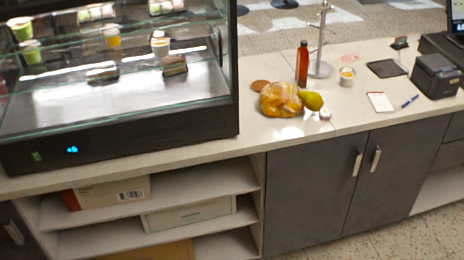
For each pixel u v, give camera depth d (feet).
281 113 5.039
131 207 5.163
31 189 4.206
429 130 5.464
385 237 7.149
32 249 4.872
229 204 5.835
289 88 5.067
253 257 6.505
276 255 6.946
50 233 5.343
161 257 6.209
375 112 5.146
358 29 14.070
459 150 6.052
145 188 5.104
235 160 5.835
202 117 4.460
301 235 6.315
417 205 7.236
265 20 14.704
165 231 5.781
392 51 6.465
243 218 5.954
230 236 6.844
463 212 7.499
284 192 5.442
